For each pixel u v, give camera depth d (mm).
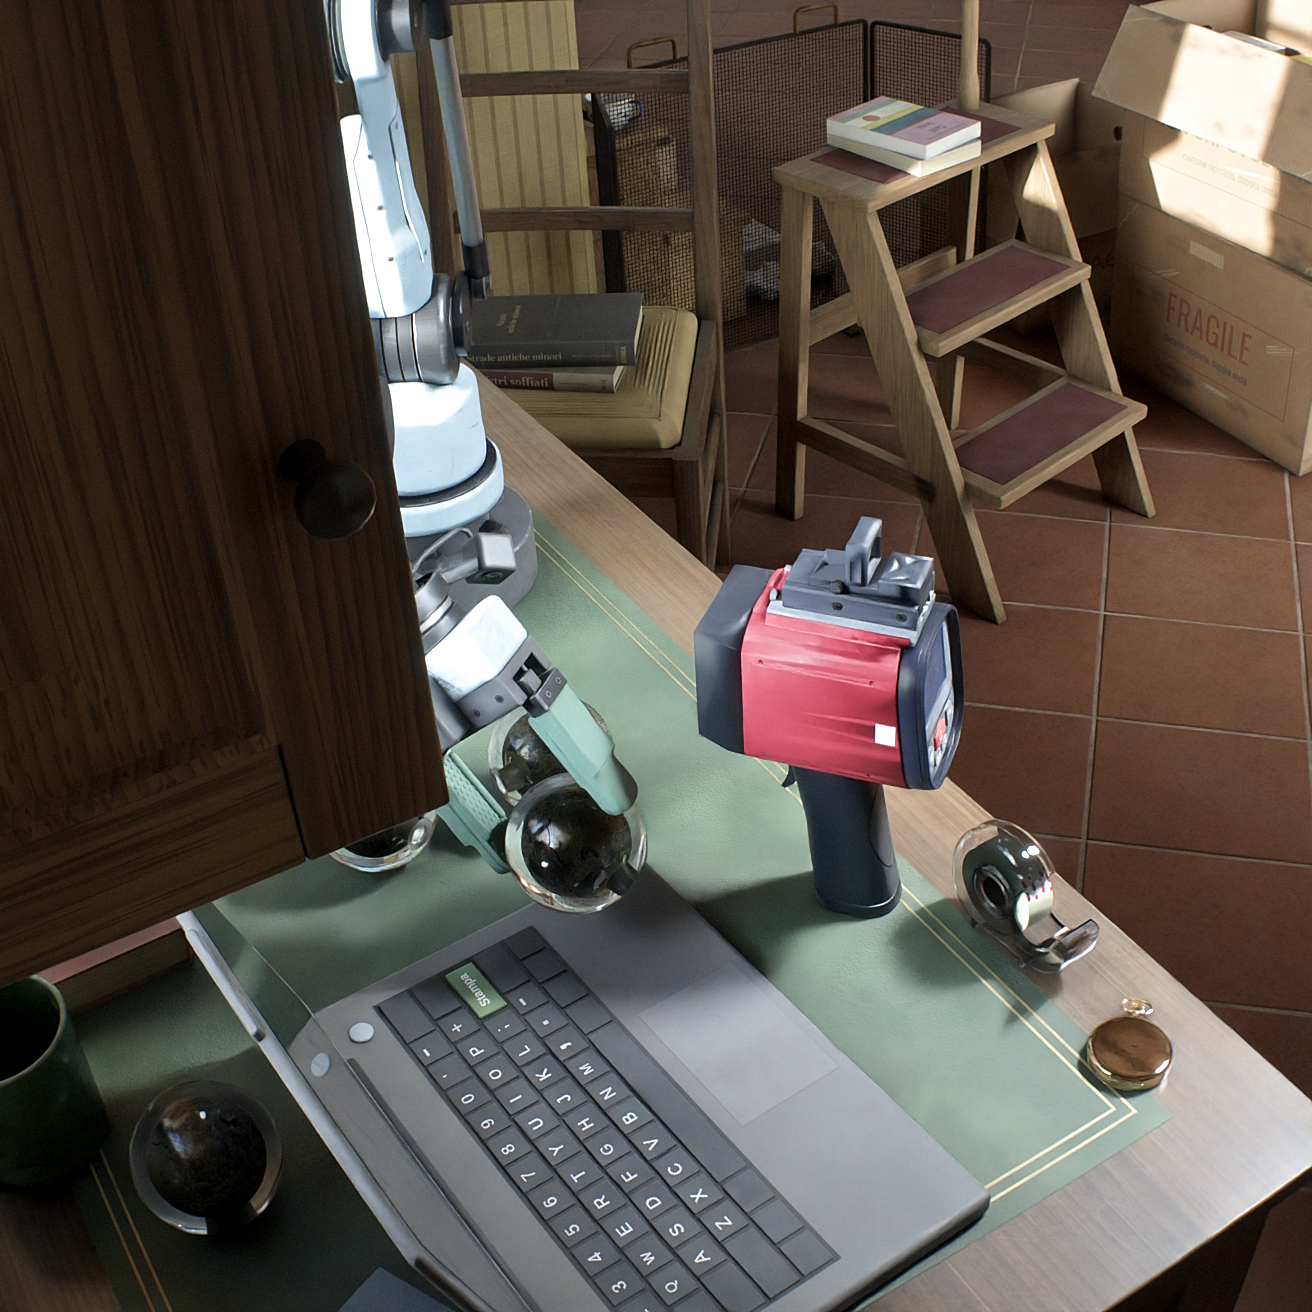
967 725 2335
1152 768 2239
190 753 491
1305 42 2832
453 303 1177
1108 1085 894
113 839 487
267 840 518
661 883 1016
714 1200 832
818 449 2643
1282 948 1966
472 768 1137
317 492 433
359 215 1082
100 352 418
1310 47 2827
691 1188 839
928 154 2355
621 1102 886
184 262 412
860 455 2576
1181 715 2322
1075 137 3499
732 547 2717
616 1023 931
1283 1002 1899
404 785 535
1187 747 2268
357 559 484
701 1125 870
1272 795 2180
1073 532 2698
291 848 524
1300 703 2325
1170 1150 857
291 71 401
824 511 2786
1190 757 2252
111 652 460
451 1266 619
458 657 889
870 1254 802
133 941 980
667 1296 789
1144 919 2022
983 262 2593
